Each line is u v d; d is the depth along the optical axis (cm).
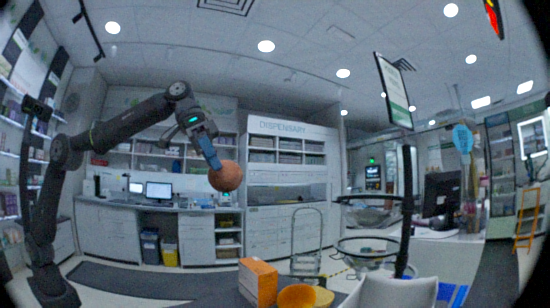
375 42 171.6
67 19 82.9
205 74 261.7
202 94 320.0
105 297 89.3
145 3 114.8
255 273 37.2
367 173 439.7
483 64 119.4
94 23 111.8
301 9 142.1
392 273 164.7
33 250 15.7
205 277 192.0
